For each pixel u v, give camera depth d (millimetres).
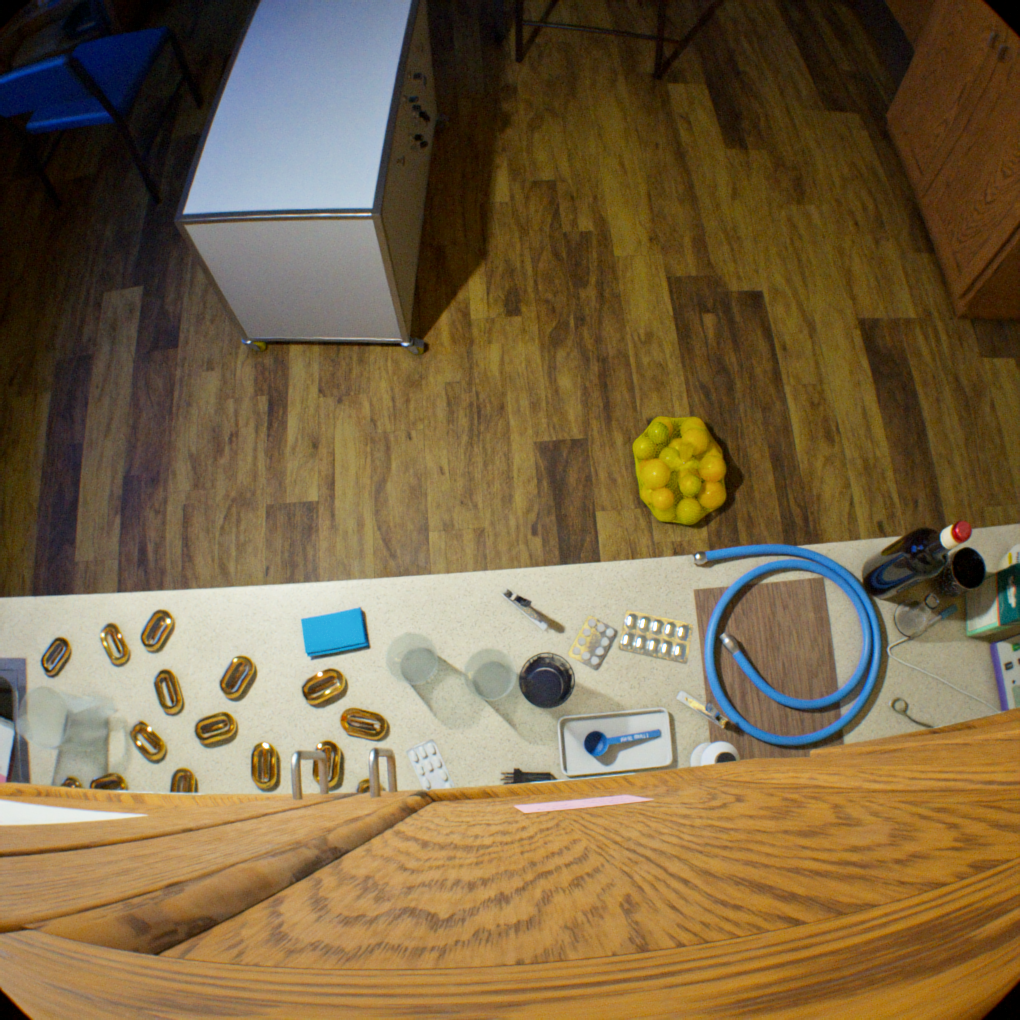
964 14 1793
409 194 2178
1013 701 1221
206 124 1877
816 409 2391
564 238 2557
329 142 1846
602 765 1234
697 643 1289
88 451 2363
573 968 88
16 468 2350
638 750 1240
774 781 484
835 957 74
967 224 2262
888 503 2307
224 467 2344
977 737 428
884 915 87
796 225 2582
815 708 1245
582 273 2520
